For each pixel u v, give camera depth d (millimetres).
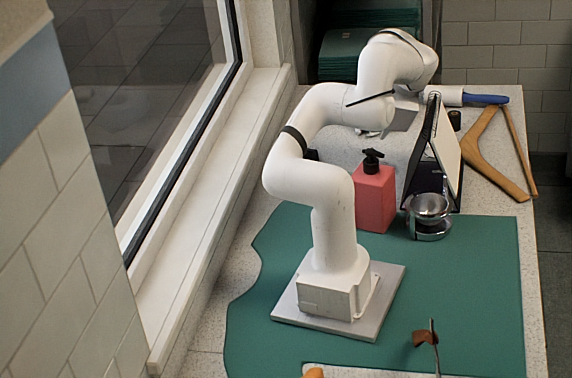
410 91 1655
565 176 3256
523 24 2939
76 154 1026
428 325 1409
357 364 1352
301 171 1341
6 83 865
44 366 962
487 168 1780
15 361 899
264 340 1422
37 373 947
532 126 3181
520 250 1555
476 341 1365
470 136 1901
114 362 1157
